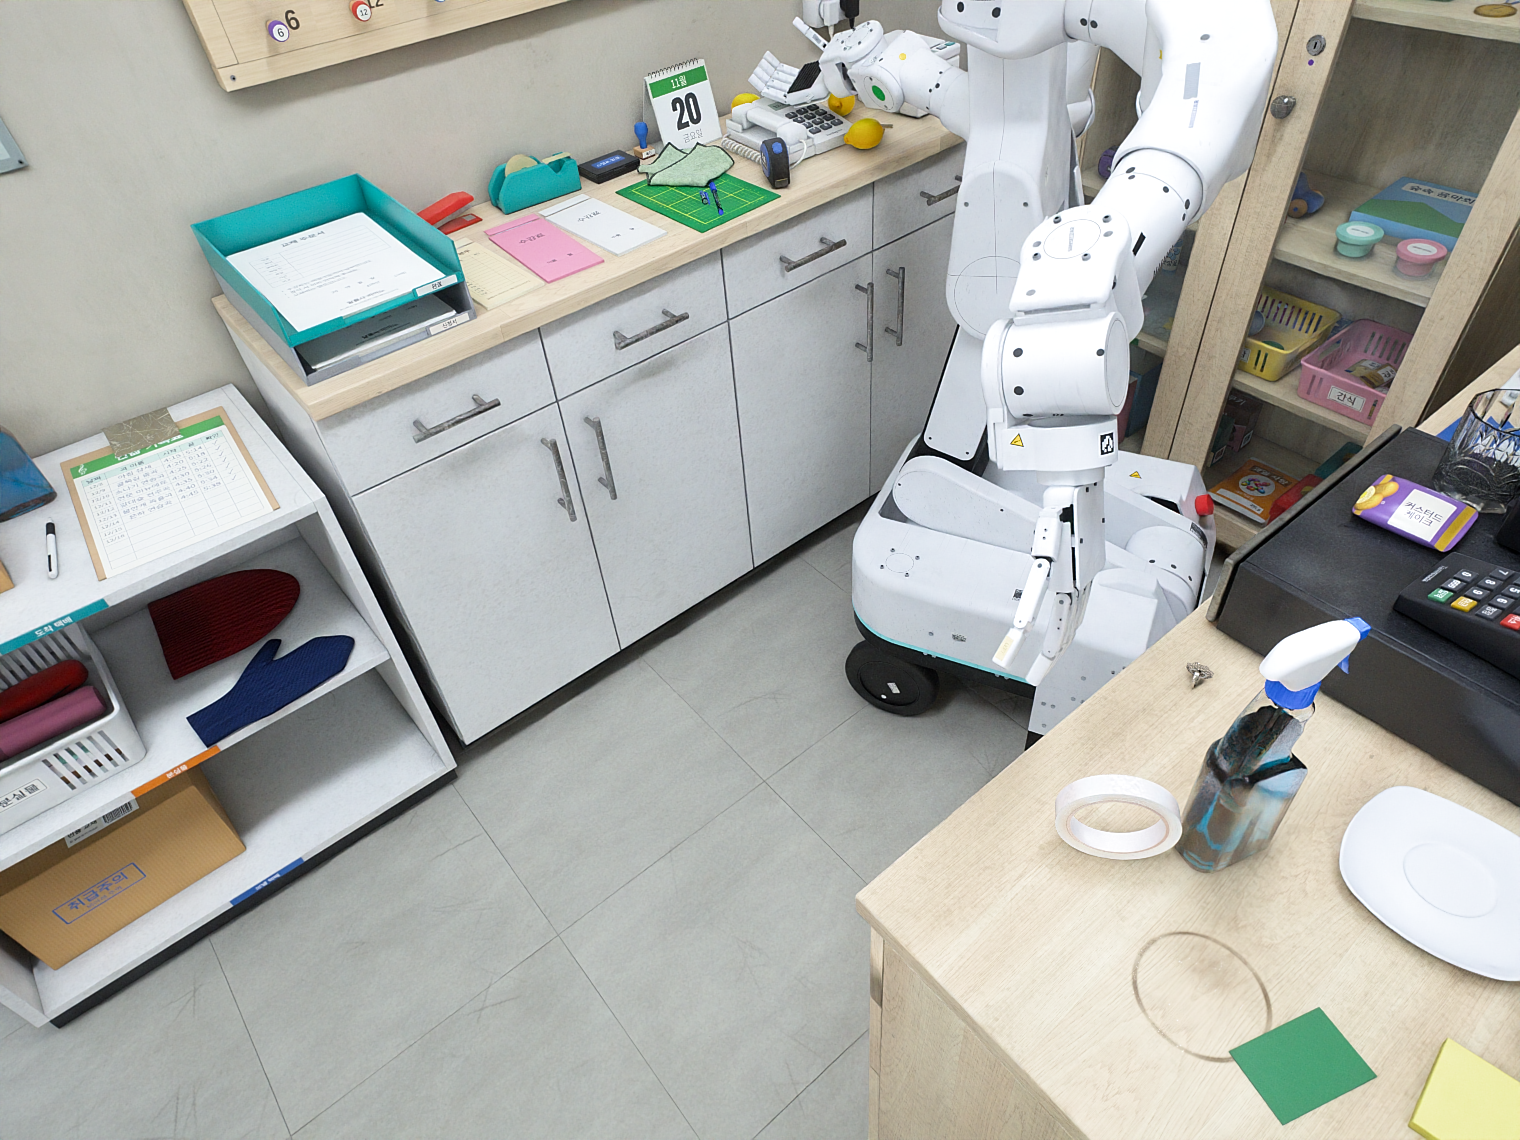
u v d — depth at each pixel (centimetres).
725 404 184.4
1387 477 104.4
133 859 160.0
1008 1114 83.8
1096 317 74.0
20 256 138.4
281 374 138.0
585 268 154.8
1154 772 94.6
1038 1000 80.2
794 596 220.6
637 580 193.8
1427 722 92.1
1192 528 174.8
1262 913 84.2
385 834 183.6
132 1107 152.9
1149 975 81.1
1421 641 91.3
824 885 170.3
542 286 151.8
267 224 152.3
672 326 166.7
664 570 197.4
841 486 221.6
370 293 138.9
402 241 151.3
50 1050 160.1
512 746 196.0
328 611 169.6
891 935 85.1
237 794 182.9
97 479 146.2
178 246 149.5
